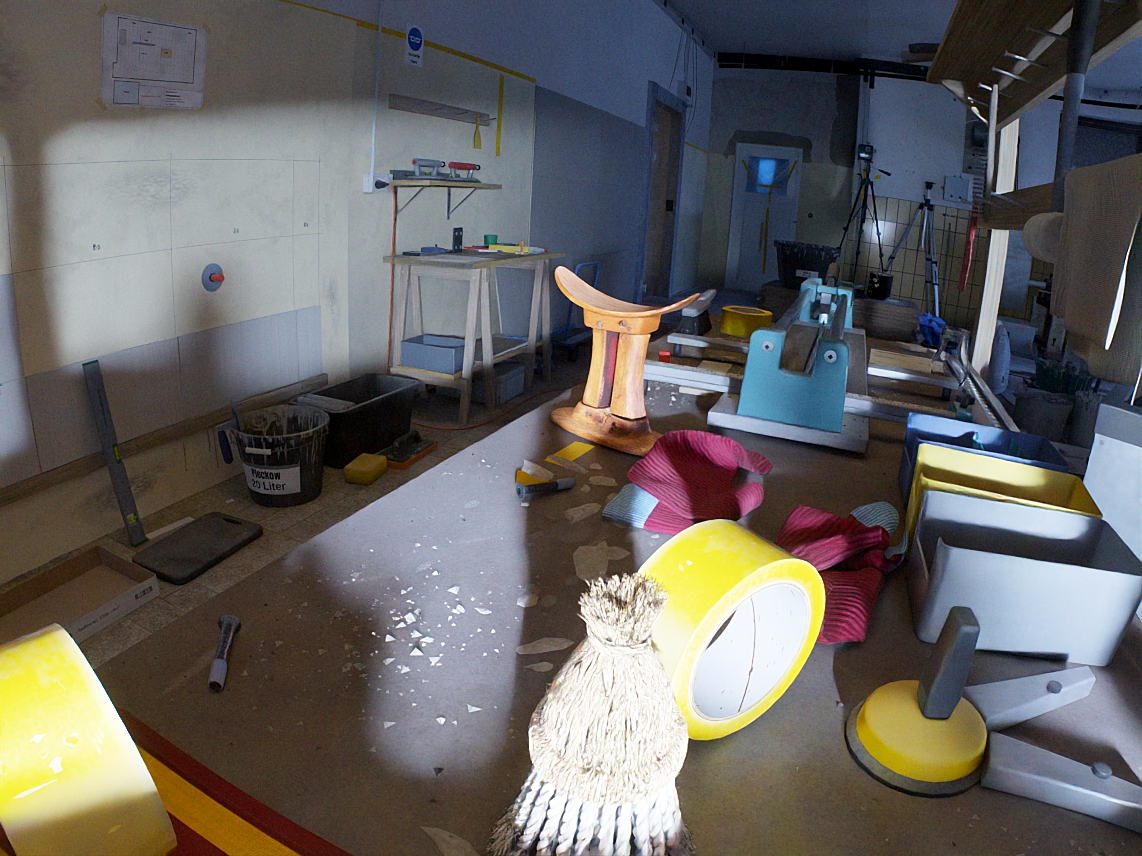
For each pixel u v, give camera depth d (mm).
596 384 763
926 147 7254
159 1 1724
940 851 257
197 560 1872
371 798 286
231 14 2000
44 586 1616
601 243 5789
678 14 6643
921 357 1370
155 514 2168
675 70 6950
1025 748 295
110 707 194
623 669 217
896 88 7183
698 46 7657
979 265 7377
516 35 3864
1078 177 477
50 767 170
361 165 2910
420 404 3539
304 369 2797
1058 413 3463
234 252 2330
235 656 372
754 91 8377
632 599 227
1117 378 441
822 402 759
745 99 8456
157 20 1741
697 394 975
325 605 434
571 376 4247
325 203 2720
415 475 2667
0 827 224
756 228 8983
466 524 560
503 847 250
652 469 681
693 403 934
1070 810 270
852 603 435
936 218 7442
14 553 1661
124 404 1992
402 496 603
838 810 288
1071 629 379
